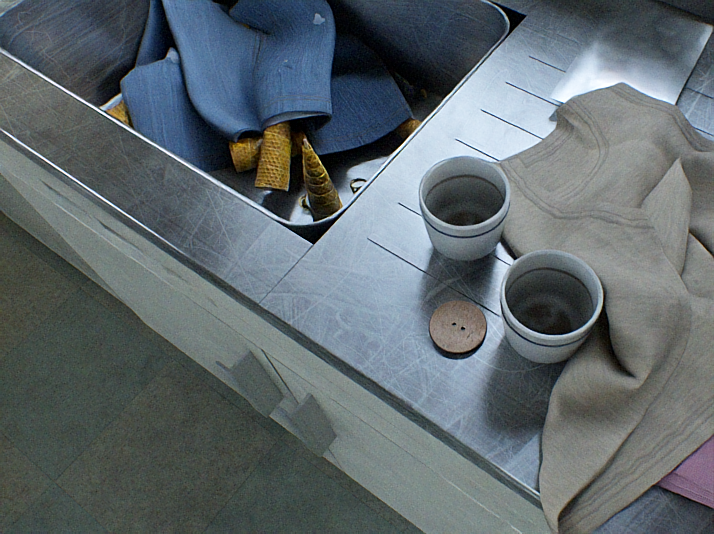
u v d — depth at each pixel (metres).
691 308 0.490
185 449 1.286
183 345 1.200
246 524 1.209
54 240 1.290
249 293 0.547
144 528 1.211
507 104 0.651
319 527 1.202
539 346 0.455
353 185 0.819
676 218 0.523
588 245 0.516
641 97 0.618
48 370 1.384
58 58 0.828
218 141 0.850
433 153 0.621
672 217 0.525
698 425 0.468
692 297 0.497
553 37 0.700
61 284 1.494
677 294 0.484
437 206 0.556
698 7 0.701
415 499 0.871
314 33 0.859
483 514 0.652
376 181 0.605
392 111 0.845
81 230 0.867
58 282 1.498
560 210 0.567
